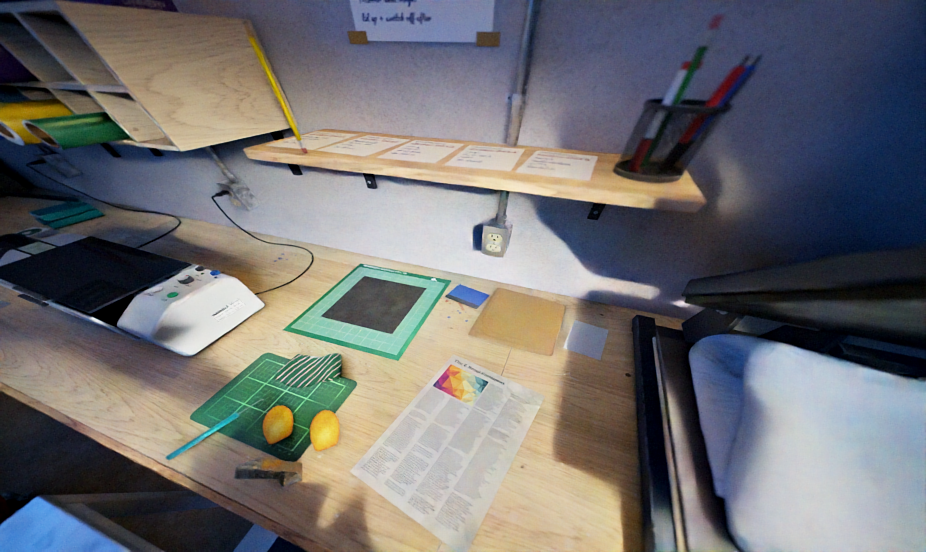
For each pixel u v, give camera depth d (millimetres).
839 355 456
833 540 275
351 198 740
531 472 446
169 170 901
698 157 428
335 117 565
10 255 666
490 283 814
